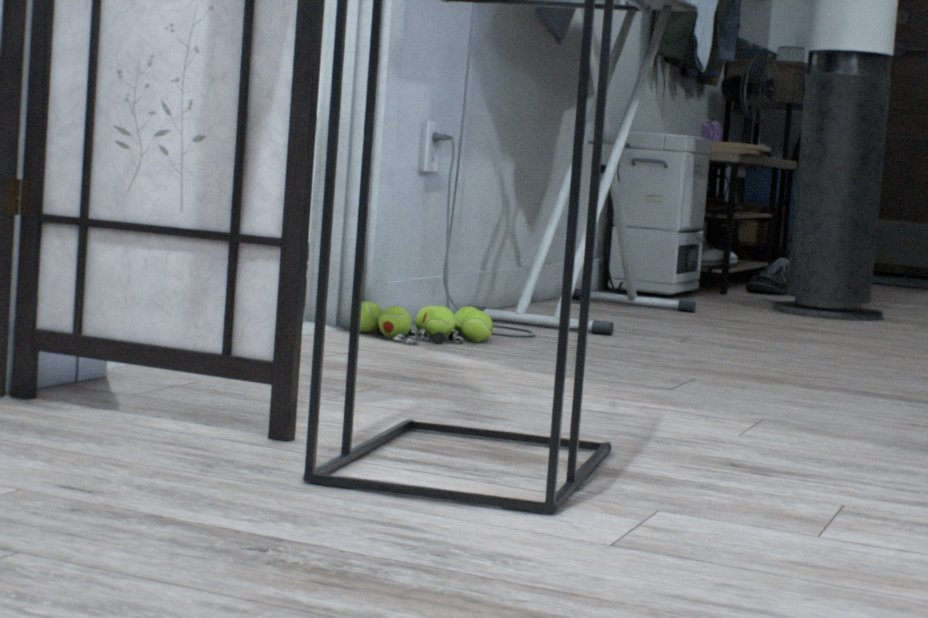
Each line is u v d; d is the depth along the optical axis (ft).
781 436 7.046
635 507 5.326
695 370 9.197
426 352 9.088
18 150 6.498
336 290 9.964
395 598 4.020
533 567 4.433
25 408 6.321
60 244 6.454
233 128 6.110
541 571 4.396
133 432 5.986
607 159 12.210
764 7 20.828
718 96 18.785
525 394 7.736
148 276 6.288
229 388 7.224
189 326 6.219
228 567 4.194
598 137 5.399
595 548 4.709
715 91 18.612
